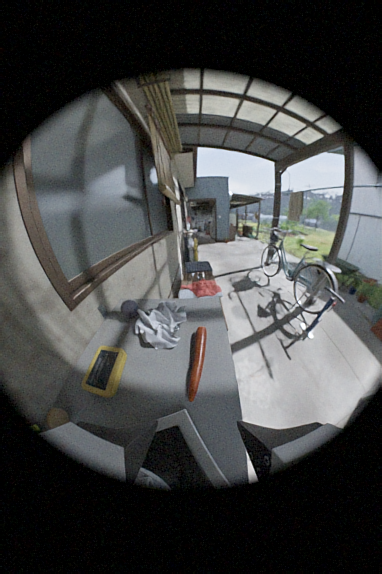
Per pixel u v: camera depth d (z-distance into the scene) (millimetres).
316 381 447
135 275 581
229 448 61
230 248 4014
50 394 86
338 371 406
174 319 322
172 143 970
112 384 140
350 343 535
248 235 5967
